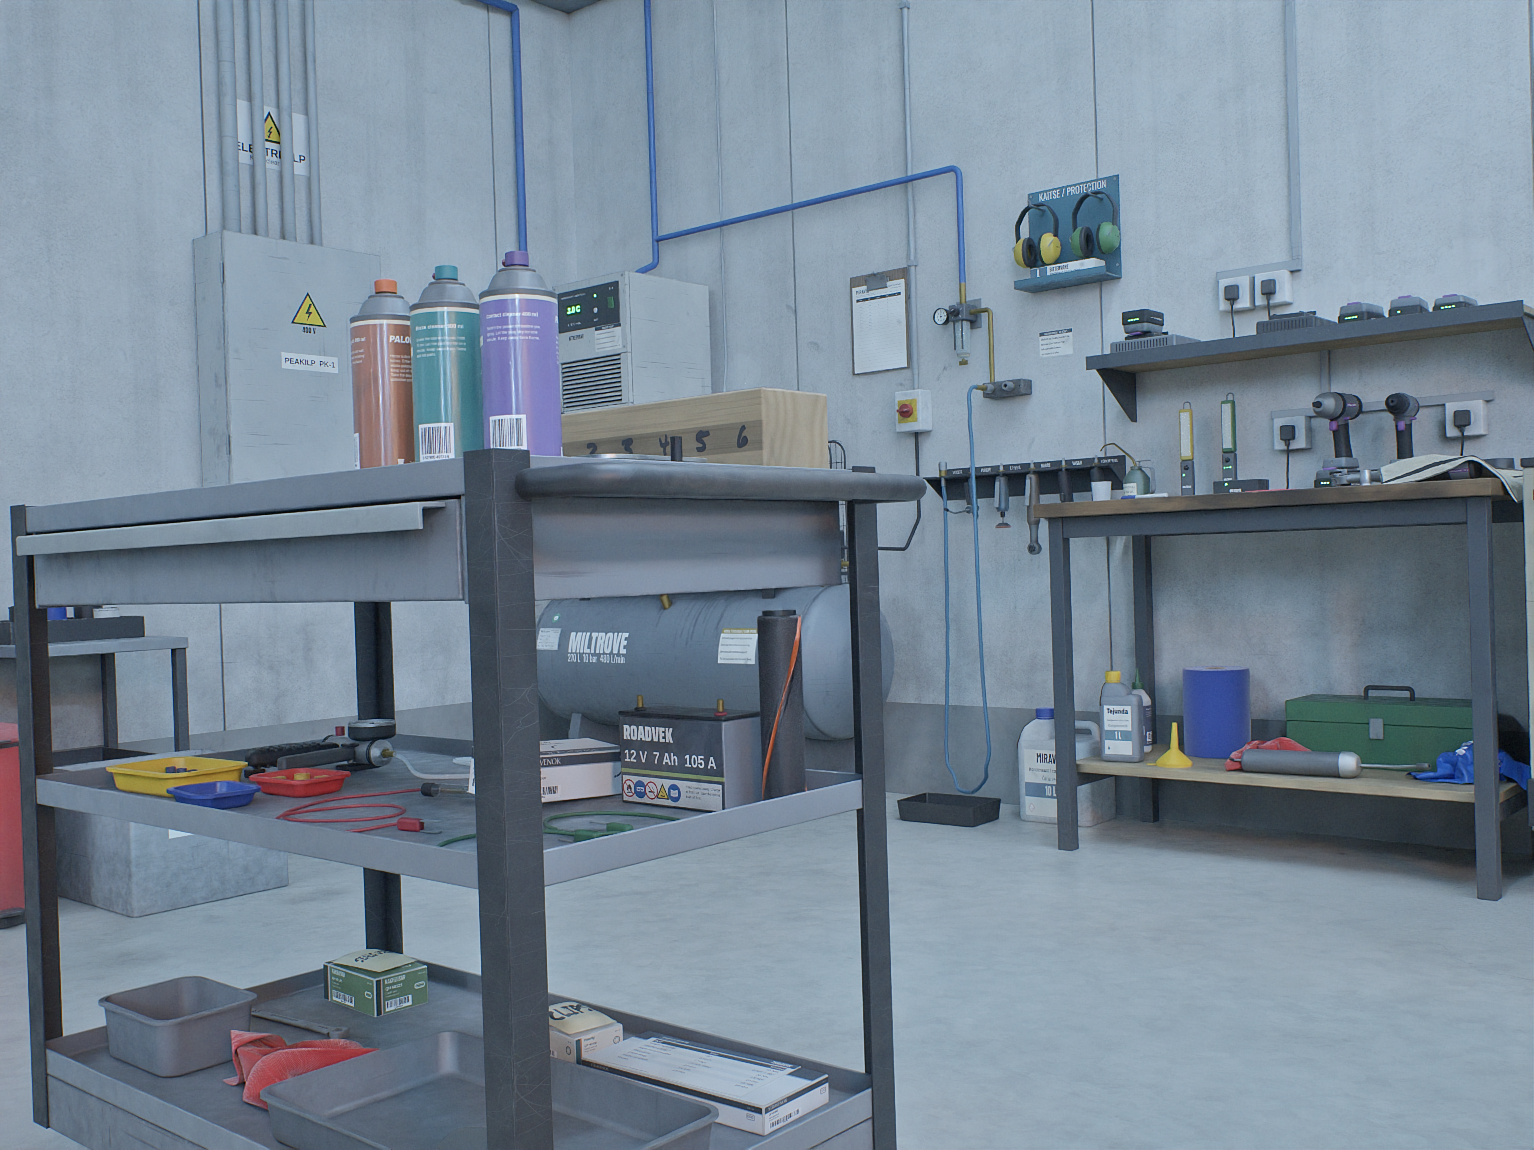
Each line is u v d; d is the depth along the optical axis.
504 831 1.139
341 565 1.285
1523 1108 1.961
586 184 5.652
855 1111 1.477
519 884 1.148
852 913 3.163
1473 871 3.372
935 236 4.603
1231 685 3.779
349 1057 1.624
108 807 1.589
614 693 4.834
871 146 4.756
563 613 5.038
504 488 1.143
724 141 5.176
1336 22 3.774
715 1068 1.553
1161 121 4.097
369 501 1.252
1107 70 4.200
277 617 4.691
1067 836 3.751
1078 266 4.188
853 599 1.538
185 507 1.459
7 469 4.067
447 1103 1.555
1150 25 4.110
